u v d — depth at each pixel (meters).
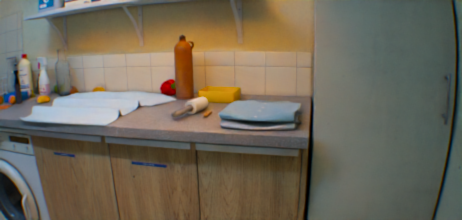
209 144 1.150
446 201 0.977
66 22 1.859
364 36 0.984
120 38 1.798
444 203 0.994
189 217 1.291
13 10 1.948
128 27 1.770
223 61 1.687
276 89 1.659
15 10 1.943
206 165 1.212
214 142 1.137
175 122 1.251
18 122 1.356
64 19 1.852
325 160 1.121
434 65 0.943
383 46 0.976
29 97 1.869
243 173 1.185
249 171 1.177
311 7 1.519
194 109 1.346
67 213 1.470
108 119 1.299
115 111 1.326
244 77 1.682
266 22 1.591
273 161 1.146
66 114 1.374
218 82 1.722
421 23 0.920
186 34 1.703
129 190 1.330
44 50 1.951
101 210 1.401
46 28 1.907
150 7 1.710
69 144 1.351
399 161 1.055
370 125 1.052
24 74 1.893
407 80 0.982
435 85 0.958
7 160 1.517
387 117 1.030
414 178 1.054
